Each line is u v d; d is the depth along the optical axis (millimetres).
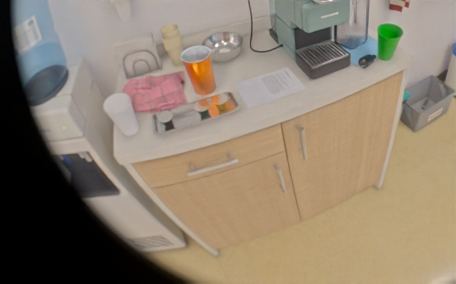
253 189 772
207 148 631
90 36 755
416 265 778
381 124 1009
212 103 710
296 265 830
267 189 807
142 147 520
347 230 1031
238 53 921
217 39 980
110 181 591
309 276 770
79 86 590
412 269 760
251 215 819
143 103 666
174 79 751
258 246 919
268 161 761
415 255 837
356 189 1134
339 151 929
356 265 827
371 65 890
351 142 947
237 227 808
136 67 784
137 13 848
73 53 720
